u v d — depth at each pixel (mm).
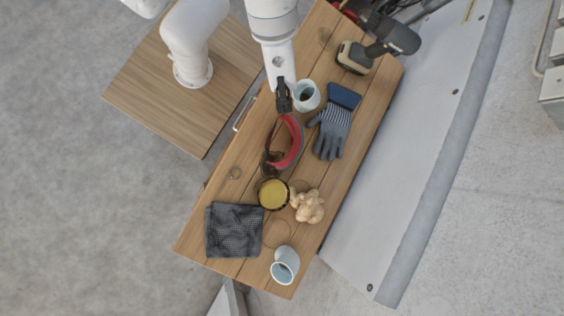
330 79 760
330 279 780
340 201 778
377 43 642
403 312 510
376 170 729
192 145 770
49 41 1247
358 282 565
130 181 1397
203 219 659
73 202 1307
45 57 1245
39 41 1231
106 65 1344
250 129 691
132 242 1404
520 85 521
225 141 1553
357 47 713
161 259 1452
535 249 359
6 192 1198
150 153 1427
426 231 547
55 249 1278
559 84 353
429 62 756
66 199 1296
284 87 407
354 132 788
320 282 815
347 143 781
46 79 1251
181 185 1481
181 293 1488
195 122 771
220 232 661
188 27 469
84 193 1324
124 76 708
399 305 528
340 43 768
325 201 763
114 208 1373
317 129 750
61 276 1287
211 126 786
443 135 564
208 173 1526
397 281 527
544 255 344
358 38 787
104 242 1358
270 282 717
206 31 501
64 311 1289
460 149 575
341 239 707
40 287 1251
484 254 429
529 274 349
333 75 763
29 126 1231
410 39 573
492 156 510
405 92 797
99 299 1348
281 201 636
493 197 466
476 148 556
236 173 683
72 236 1306
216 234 658
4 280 1192
